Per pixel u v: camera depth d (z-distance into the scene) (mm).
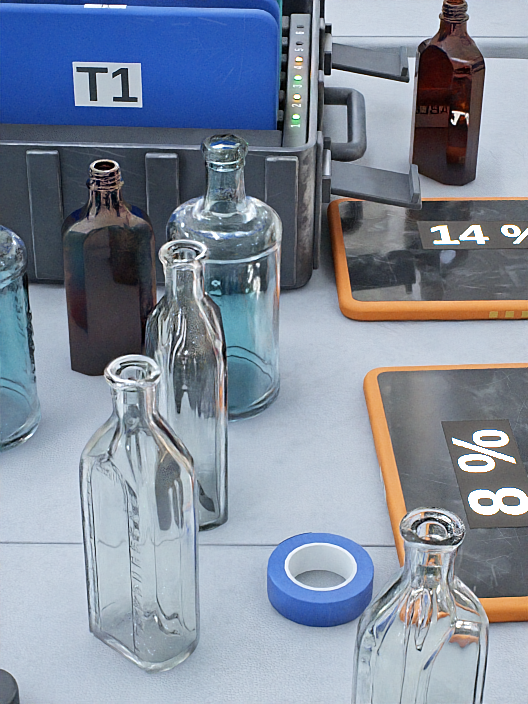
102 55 1162
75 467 1031
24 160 1160
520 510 976
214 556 959
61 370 1123
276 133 1180
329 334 1166
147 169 1155
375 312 1174
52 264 1202
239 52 1156
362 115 1352
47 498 1004
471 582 922
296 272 1206
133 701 859
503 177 1377
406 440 1036
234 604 924
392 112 1485
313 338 1161
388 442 1034
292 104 1217
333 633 905
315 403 1093
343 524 985
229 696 863
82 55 1162
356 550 935
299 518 990
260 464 1035
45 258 1199
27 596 928
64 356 1138
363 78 1549
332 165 1257
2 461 1035
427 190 1355
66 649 892
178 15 1143
